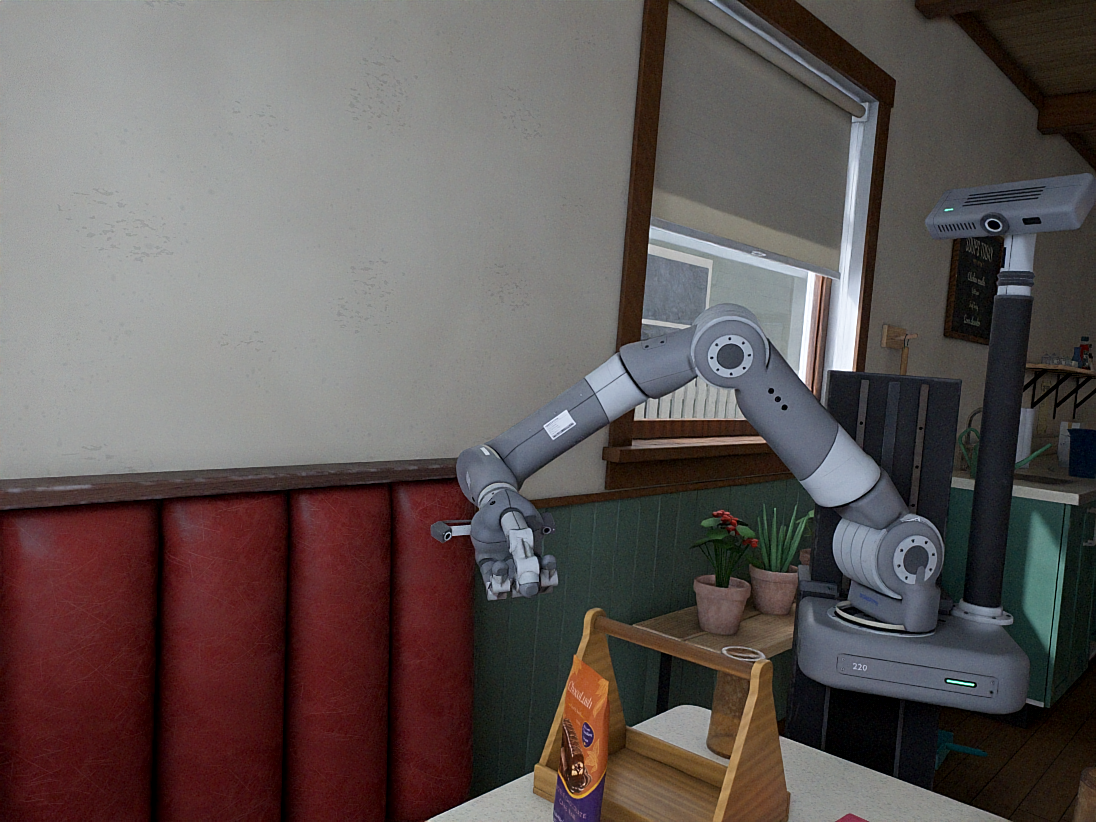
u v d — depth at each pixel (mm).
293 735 1348
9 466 1127
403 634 1496
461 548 1560
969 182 3854
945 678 1186
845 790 1088
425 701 1503
